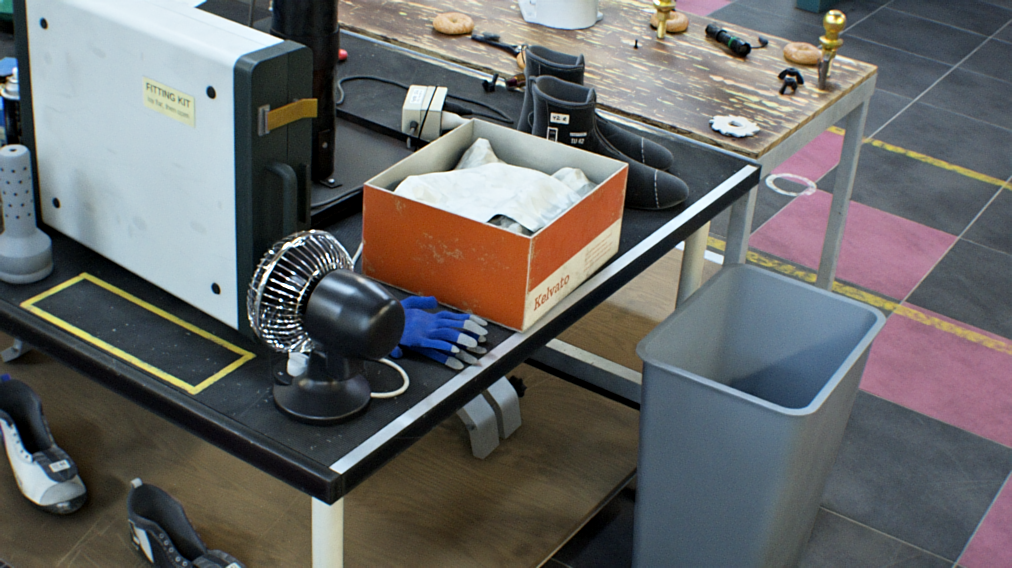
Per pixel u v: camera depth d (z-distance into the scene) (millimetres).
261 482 2736
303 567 2536
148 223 2098
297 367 1929
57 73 2113
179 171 2005
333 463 1822
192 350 2019
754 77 3087
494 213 2151
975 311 3899
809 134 2956
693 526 2512
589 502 2762
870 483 3179
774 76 3103
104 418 2870
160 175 2037
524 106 2618
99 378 1990
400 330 1832
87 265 2202
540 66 2563
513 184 2230
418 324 2055
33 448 2722
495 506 2730
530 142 2362
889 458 3268
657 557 2593
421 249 2156
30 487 2581
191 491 2694
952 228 4339
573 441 2932
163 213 2065
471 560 2589
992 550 2995
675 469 2475
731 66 3134
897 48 5749
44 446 2698
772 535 2456
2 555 2490
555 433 2951
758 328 2727
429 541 2626
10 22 3042
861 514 3079
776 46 3274
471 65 3036
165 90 1959
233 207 1956
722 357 2773
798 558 2778
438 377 2009
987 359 3681
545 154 2358
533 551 2624
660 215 2496
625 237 2415
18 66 2170
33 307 2083
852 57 5602
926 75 5503
